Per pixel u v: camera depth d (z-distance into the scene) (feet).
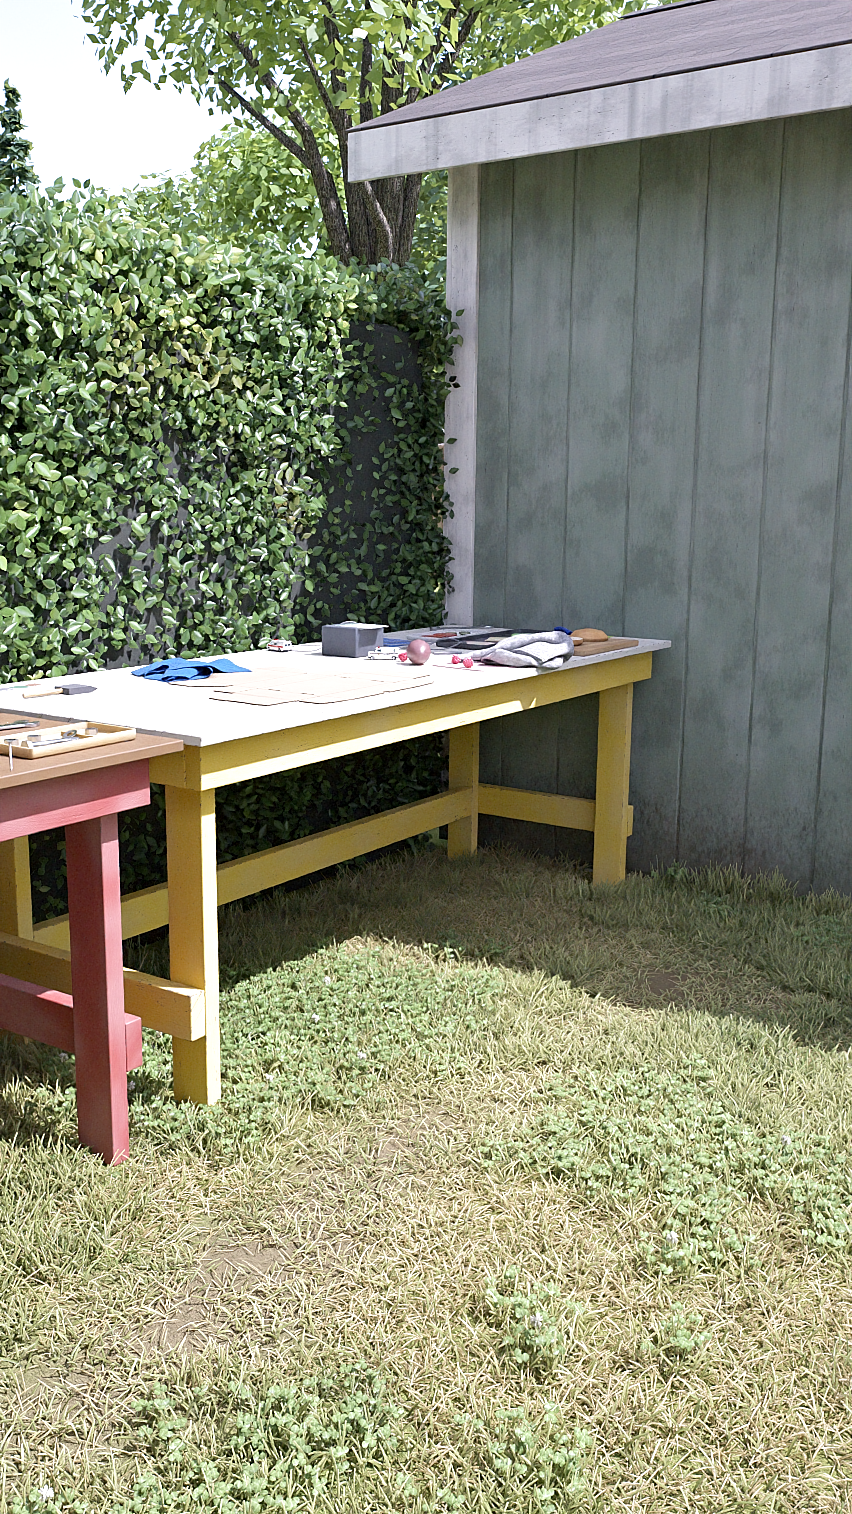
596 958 10.582
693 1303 6.191
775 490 11.773
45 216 9.150
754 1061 8.633
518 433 13.121
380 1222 6.859
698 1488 5.065
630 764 12.998
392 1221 6.901
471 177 12.903
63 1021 7.681
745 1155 7.331
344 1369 5.584
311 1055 8.639
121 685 9.134
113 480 9.981
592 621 12.987
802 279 11.358
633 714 12.896
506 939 11.167
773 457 11.737
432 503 13.505
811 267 11.300
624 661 11.943
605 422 12.583
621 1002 9.896
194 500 10.851
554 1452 5.134
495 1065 8.643
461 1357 5.709
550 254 12.630
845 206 11.070
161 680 9.372
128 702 8.388
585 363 12.603
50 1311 6.119
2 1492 4.947
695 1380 5.592
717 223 11.691
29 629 9.543
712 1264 6.536
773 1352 5.812
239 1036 8.924
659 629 12.604
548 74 12.856
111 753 6.728
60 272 9.386
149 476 10.407
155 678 9.431
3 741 6.850
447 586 13.796
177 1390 5.463
